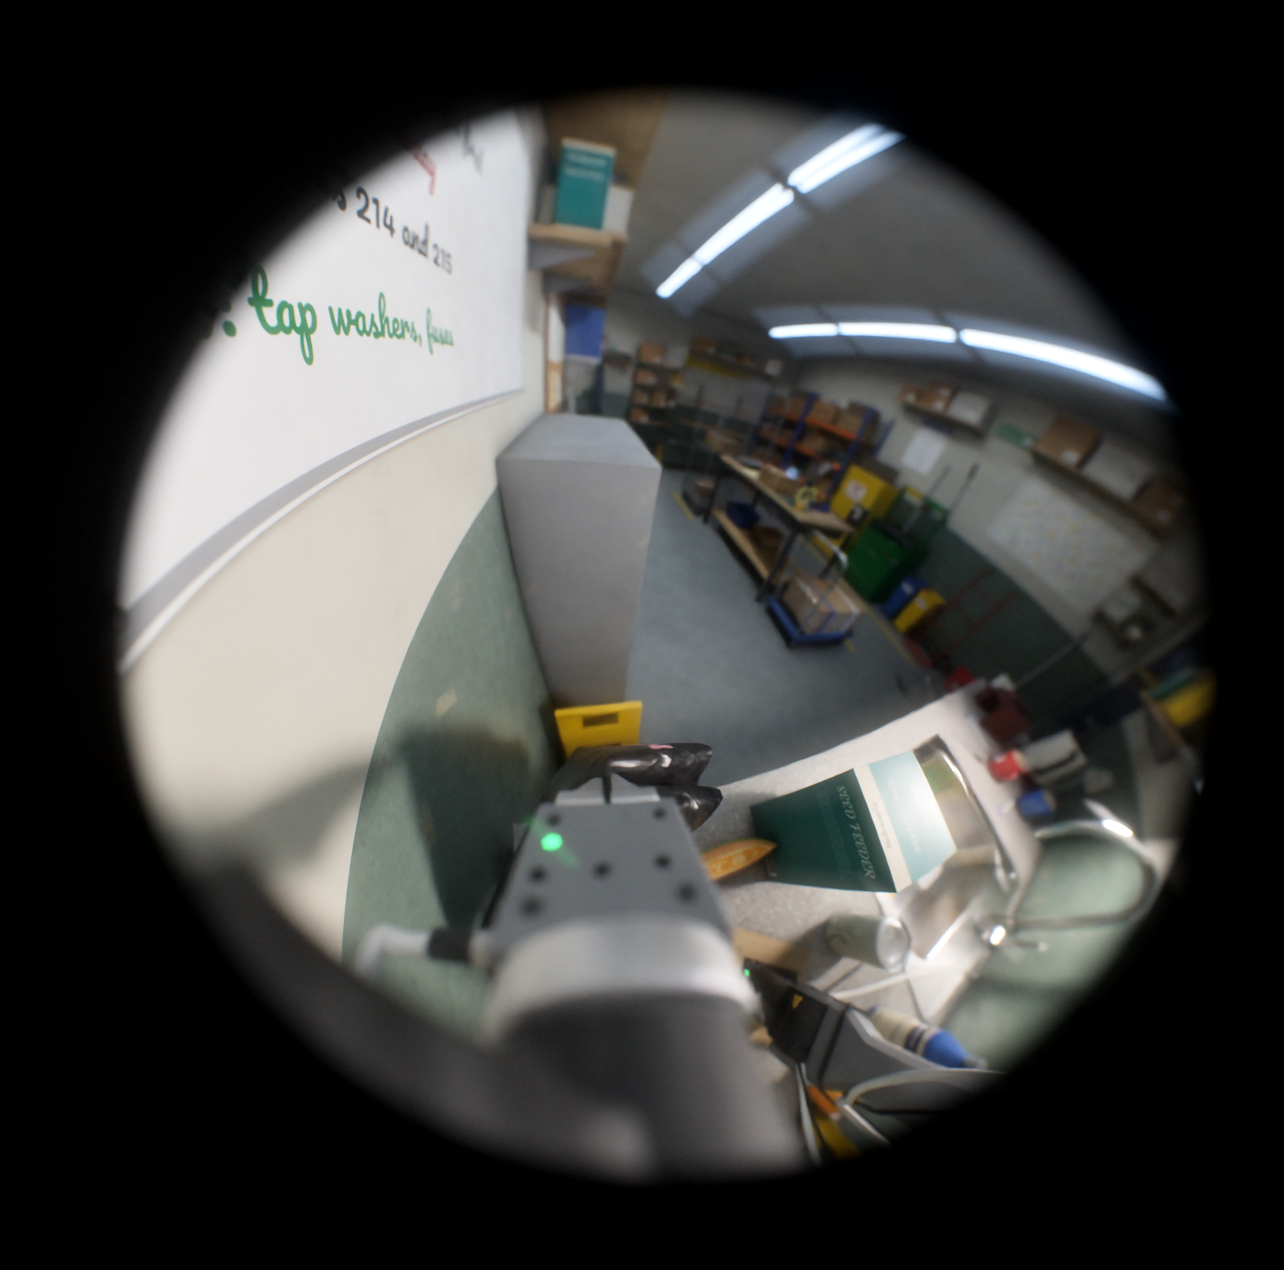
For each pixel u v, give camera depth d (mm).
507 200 173
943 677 2336
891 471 2545
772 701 1713
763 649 2018
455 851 218
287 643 84
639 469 519
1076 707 1066
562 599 738
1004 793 516
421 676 221
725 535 3218
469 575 350
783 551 2018
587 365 1424
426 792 197
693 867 76
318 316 55
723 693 1683
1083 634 1156
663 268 1802
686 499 3809
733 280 1789
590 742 919
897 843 195
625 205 418
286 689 82
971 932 278
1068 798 474
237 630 57
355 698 133
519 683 622
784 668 1932
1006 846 405
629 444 638
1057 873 285
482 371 294
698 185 667
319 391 76
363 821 116
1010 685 744
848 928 273
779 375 3791
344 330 75
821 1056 109
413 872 147
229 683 53
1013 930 219
